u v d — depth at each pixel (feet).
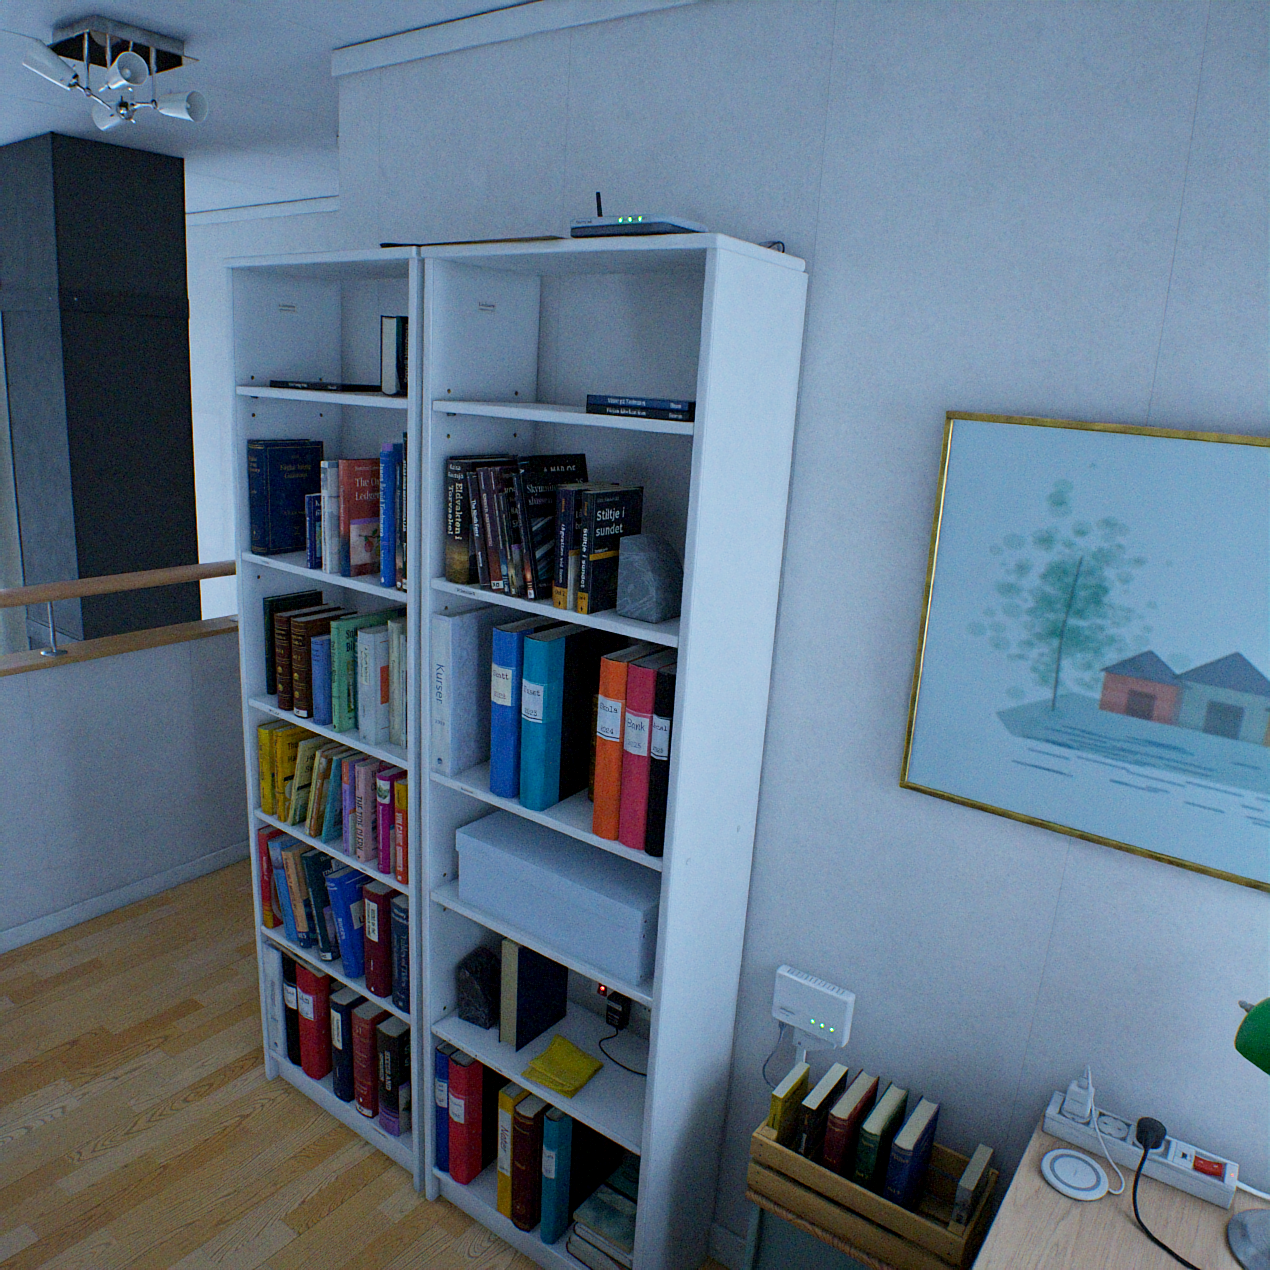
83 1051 8.216
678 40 5.249
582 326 5.967
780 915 5.867
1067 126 4.222
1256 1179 4.497
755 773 5.700
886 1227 5.070
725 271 4.395
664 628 4.975
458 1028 6.578
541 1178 6.400
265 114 8.705
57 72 6.478
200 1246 6.437
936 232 4.642
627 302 5.746
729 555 4.936
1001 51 4.320
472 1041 6.457
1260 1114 4.444
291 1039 7.784
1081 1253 4.051
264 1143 7.401
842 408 5.084
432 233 6.563
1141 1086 4.759
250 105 8.404
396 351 5.951
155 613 11.602
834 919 5.650
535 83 5.854
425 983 6.524
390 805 6.506
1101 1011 4.820
